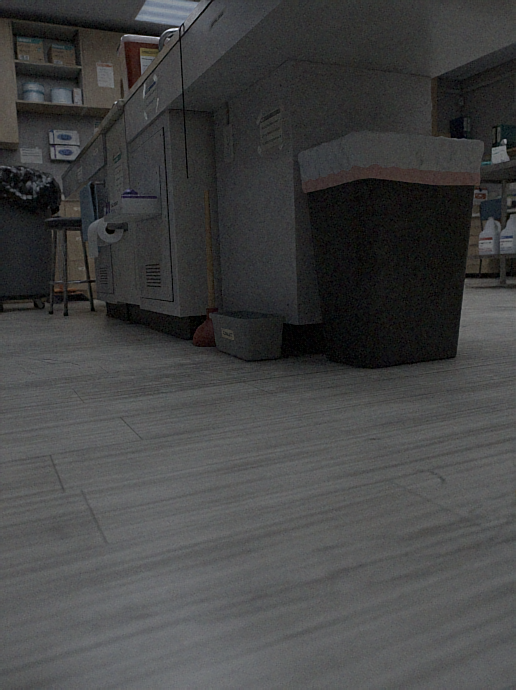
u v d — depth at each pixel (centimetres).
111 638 39.1
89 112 562.9
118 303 285.1
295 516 57.1
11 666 36.7
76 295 503.3
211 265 184.0
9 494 65.7
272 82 153.8
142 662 36.6
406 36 133.3
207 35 148.2
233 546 51.4
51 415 101.6
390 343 134.2
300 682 34.3
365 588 44.0
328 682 34.2
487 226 451.1
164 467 72.7
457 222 137.3
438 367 132.4
